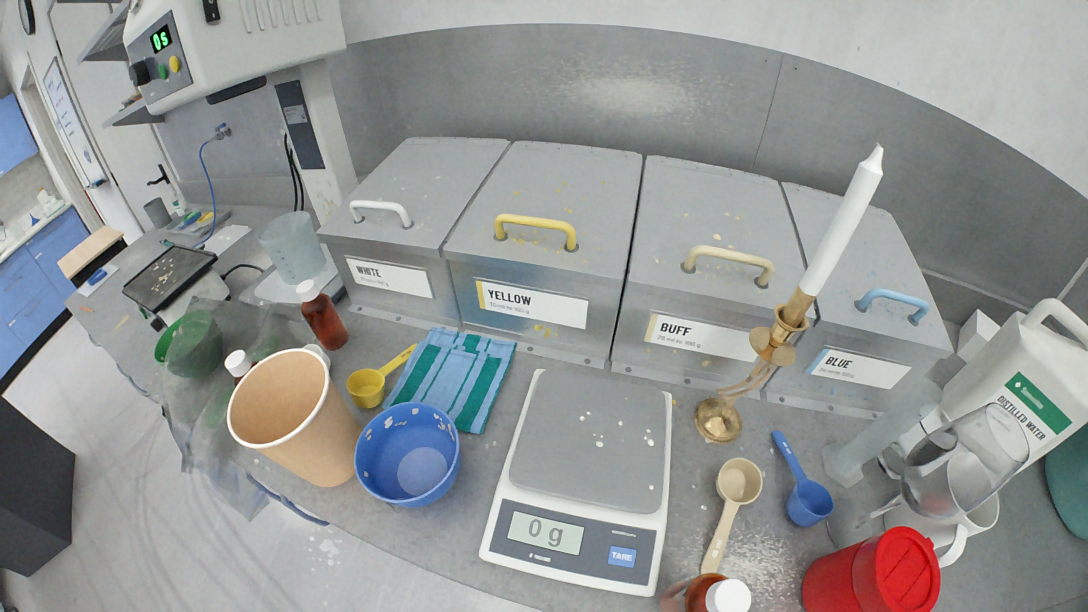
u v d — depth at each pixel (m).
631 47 0.467
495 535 0.307
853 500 0.325
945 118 0.344
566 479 0.328
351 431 0.353
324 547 1.001
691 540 0.318
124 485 0.991
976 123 0.320
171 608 0.707
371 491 0.293
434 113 0.628
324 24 0.396
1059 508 0.206
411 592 0.929
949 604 0.203
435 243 0.431
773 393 0.444
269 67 0.344
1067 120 0.206
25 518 0.505
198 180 0.926
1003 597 0.176
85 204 1.726
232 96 0.354
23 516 0.499
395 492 0.340
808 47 0.381
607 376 0.475
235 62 0.295
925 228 0.473
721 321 0.392
